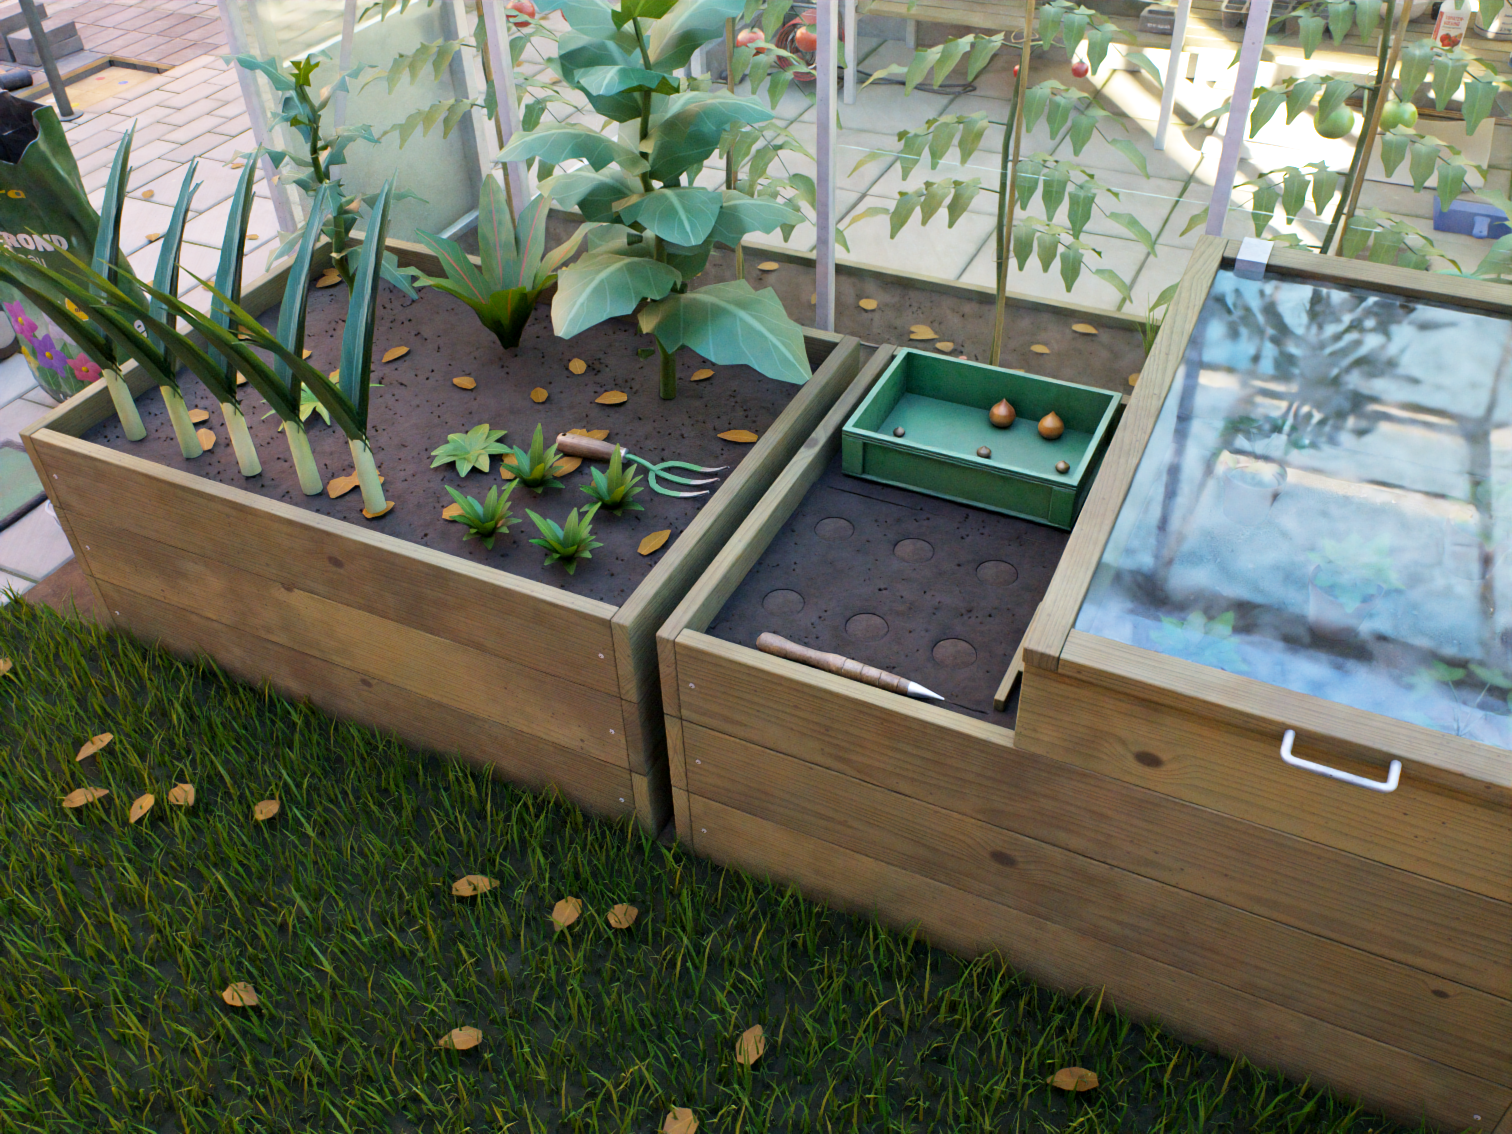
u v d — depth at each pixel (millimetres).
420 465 2146
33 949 1924
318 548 1975
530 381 2325
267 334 1737
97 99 4666
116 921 1962
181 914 1973
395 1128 1710
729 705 1763
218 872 2008
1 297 2891
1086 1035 1775
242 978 1887
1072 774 1555
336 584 2012
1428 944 1466
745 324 2034
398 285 2351
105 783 2139
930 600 1854
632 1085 1743
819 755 1742
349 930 1939
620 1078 1734
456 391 2308
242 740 2194
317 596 2058
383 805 2119
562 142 1900
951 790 1667
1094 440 1975
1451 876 1395
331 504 2073
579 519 2019
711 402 2253
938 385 2198
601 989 1792
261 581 2103
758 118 1878
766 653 1770
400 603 1966
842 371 2258
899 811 1738
